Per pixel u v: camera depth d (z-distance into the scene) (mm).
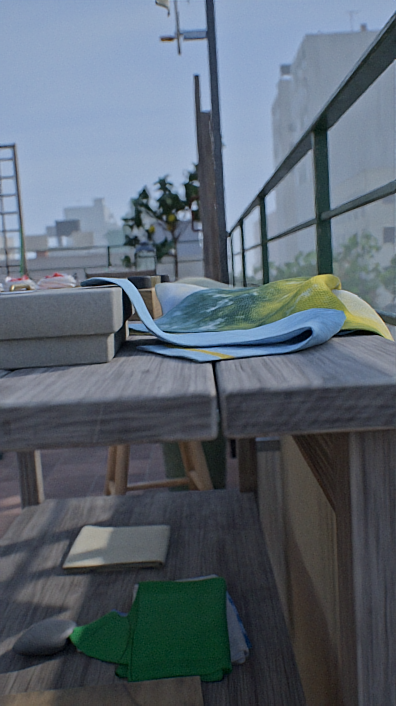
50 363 355
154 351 380
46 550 1195
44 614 967
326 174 1311
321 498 931
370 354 330
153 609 909
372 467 284
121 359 369
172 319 544
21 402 261
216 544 1176
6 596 1029
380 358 314
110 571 1094
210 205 3722
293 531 1284
